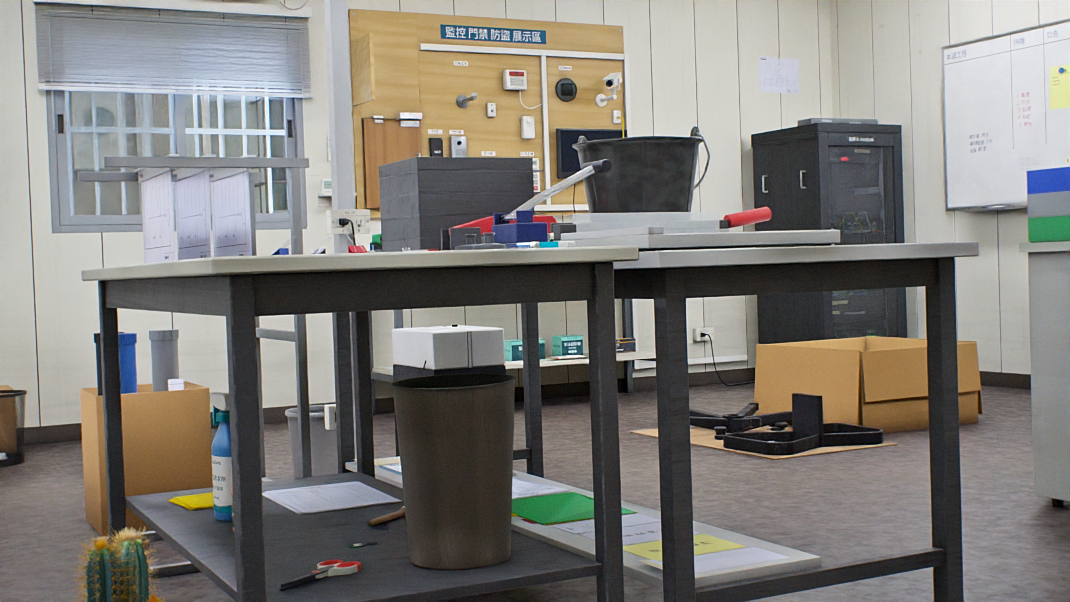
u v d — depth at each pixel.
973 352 5.382
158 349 3.894
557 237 2.362
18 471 4.967
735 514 3.637
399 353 4.252
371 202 6.468
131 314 5.988
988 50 6.750
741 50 7.567
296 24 6.305
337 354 3.614
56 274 5.836
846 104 7.765
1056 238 3.506
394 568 2.082
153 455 3.695
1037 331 3.580
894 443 4.856
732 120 7.540
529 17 6.927
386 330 6.564
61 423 5.850
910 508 3.635
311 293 1.843
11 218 5.748
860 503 3.734
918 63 7.219
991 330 6.827
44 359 5.815
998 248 6.764
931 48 7.126
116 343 2.833
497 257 1.933
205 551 2.263
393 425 6.031
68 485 4.579
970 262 6.938
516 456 3.879
